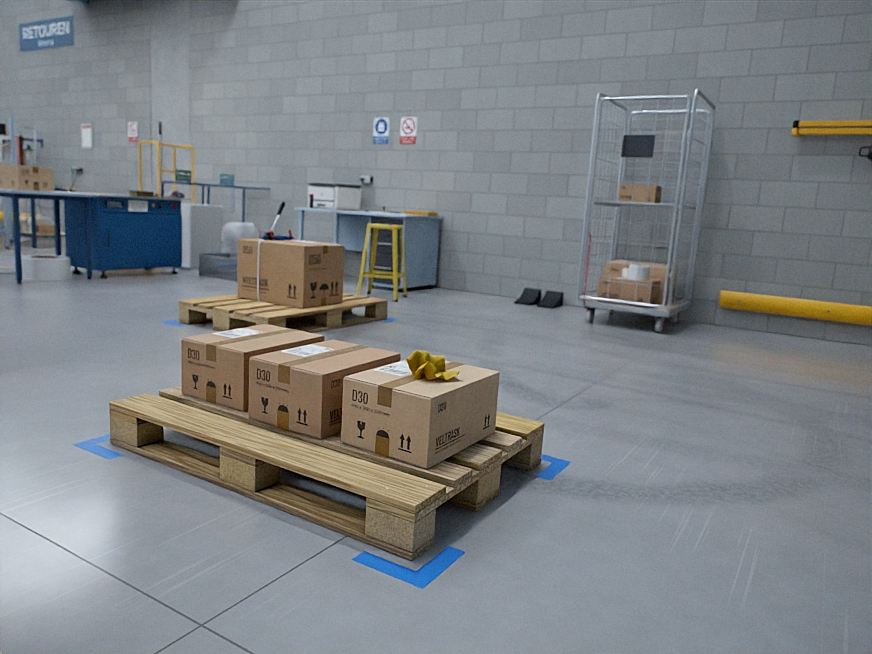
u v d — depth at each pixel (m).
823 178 5.032
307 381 1.932
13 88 10.734
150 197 6.320
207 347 2.191
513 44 6.199
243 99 8.094
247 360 2.125
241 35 7.987
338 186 6.823
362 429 1.871
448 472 1.757
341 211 6.593
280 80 7.748
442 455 1.828
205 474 1.946
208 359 2.196
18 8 10.391
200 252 7.294
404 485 1.659
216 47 8.231
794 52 5.035
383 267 6.390
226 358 2.151
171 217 6.562
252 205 8.226
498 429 2.158
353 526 1.686
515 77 6.227
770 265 5.290
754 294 5.336
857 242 4.967
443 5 6.531
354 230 7.330
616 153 5.820
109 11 9.235
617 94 5.757
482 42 6.361
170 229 6.572
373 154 7.180
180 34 8.542
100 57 9.461
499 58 6.289
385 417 1.821
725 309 5.503
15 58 10.601
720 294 5.454
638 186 5.319
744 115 5.262
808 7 4.955
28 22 10.286
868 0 4.762
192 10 8.375
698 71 5.399
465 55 6.470
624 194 5.384
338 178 7.470
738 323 5.463
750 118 5.242
